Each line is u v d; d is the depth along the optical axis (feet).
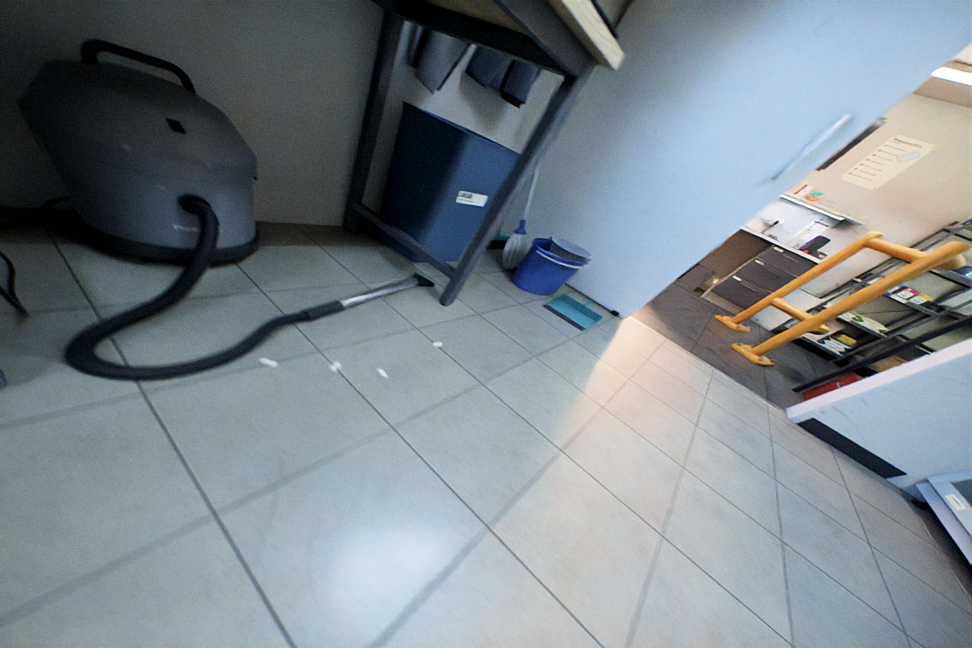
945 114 7.712
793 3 3.412
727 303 10.317
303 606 1.325
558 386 3.306
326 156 3.582
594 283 5.815
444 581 1.579
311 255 3.551
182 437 1.654
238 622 1.225
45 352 1.735
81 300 2.063
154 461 1.529
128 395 1.718
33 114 1.739
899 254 6.332
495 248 6.083
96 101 1.742
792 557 2.599
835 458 4.423
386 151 3.964
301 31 2.646
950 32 2.944
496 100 4.316
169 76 2.417
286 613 1.291
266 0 2.398
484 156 3.475
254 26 2.468
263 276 2.946
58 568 1.168
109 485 1.401
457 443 2.266
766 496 3.128
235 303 2.545
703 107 4.120
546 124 2.331
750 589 2.204
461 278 3.405
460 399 2.626
